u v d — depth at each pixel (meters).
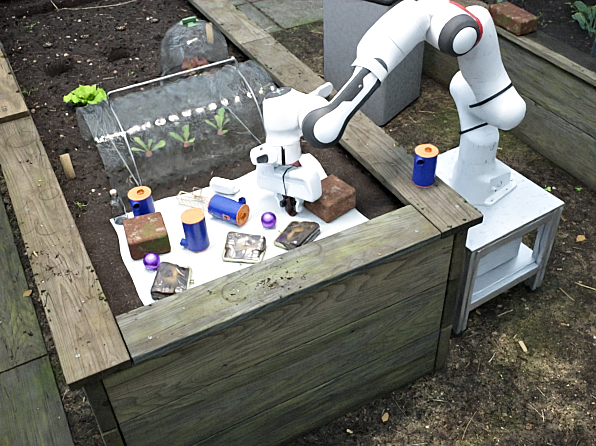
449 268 1.760
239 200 1.734
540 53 2.687
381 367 1.876
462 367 2.049
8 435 1.925
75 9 2.915
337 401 1.868
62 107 2.261
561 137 2.767
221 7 2.702
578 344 2.102
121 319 1.417
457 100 1.915
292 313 1.545
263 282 1.487
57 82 2.397
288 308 1.527
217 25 2.599
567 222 2.555
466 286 1.980
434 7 1.608
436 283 1.765
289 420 1.805
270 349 1.584
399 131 3.093
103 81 2.402
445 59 3.301
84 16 2.863
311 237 1.679
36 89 2.364
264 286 1.477
